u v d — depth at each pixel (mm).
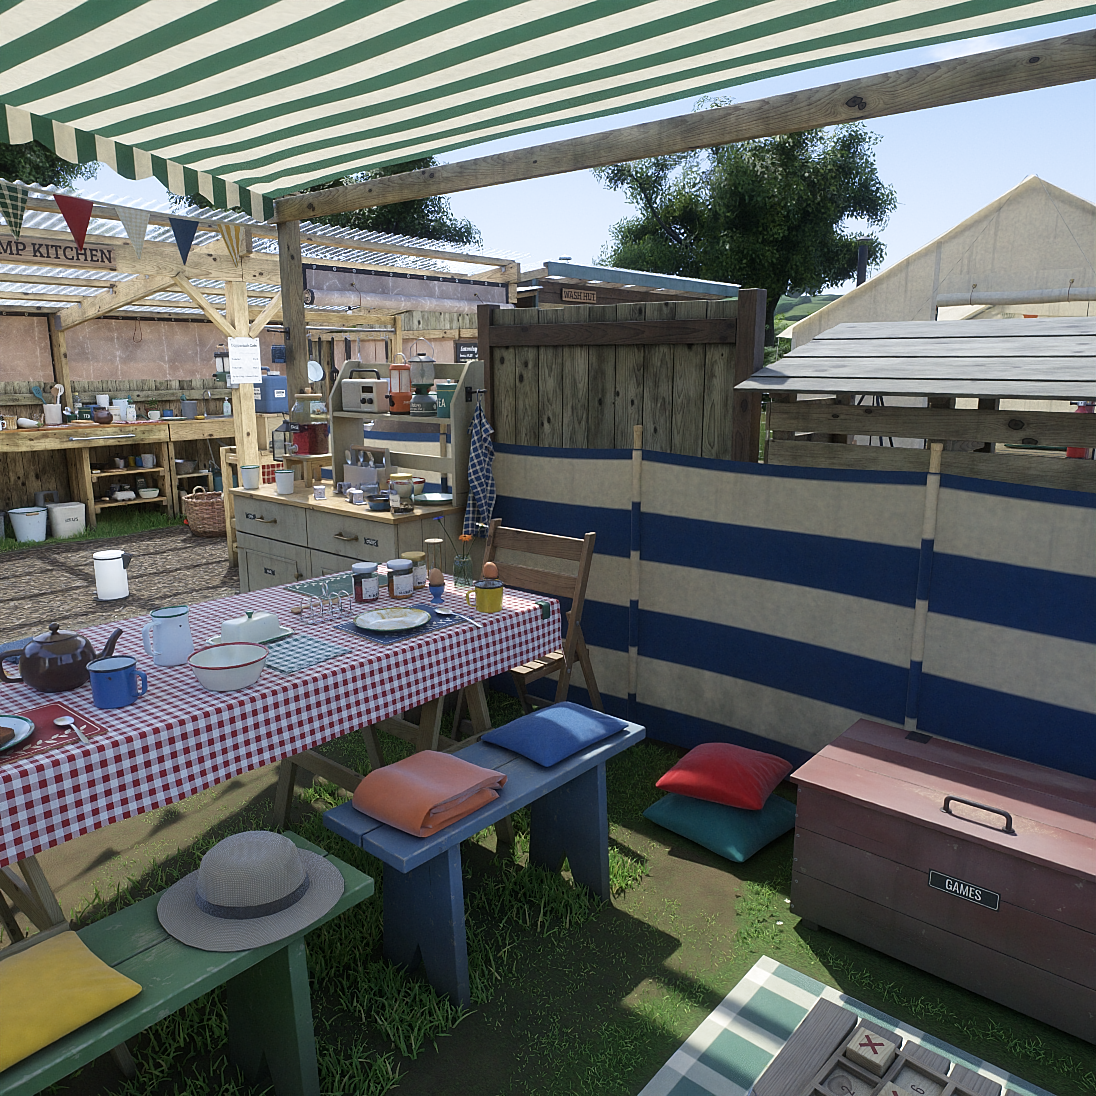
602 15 1851
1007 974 1880
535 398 3470
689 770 2587
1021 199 6458
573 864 2344
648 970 2047
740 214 32728
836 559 2638
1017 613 2289
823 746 2756
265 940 1456
